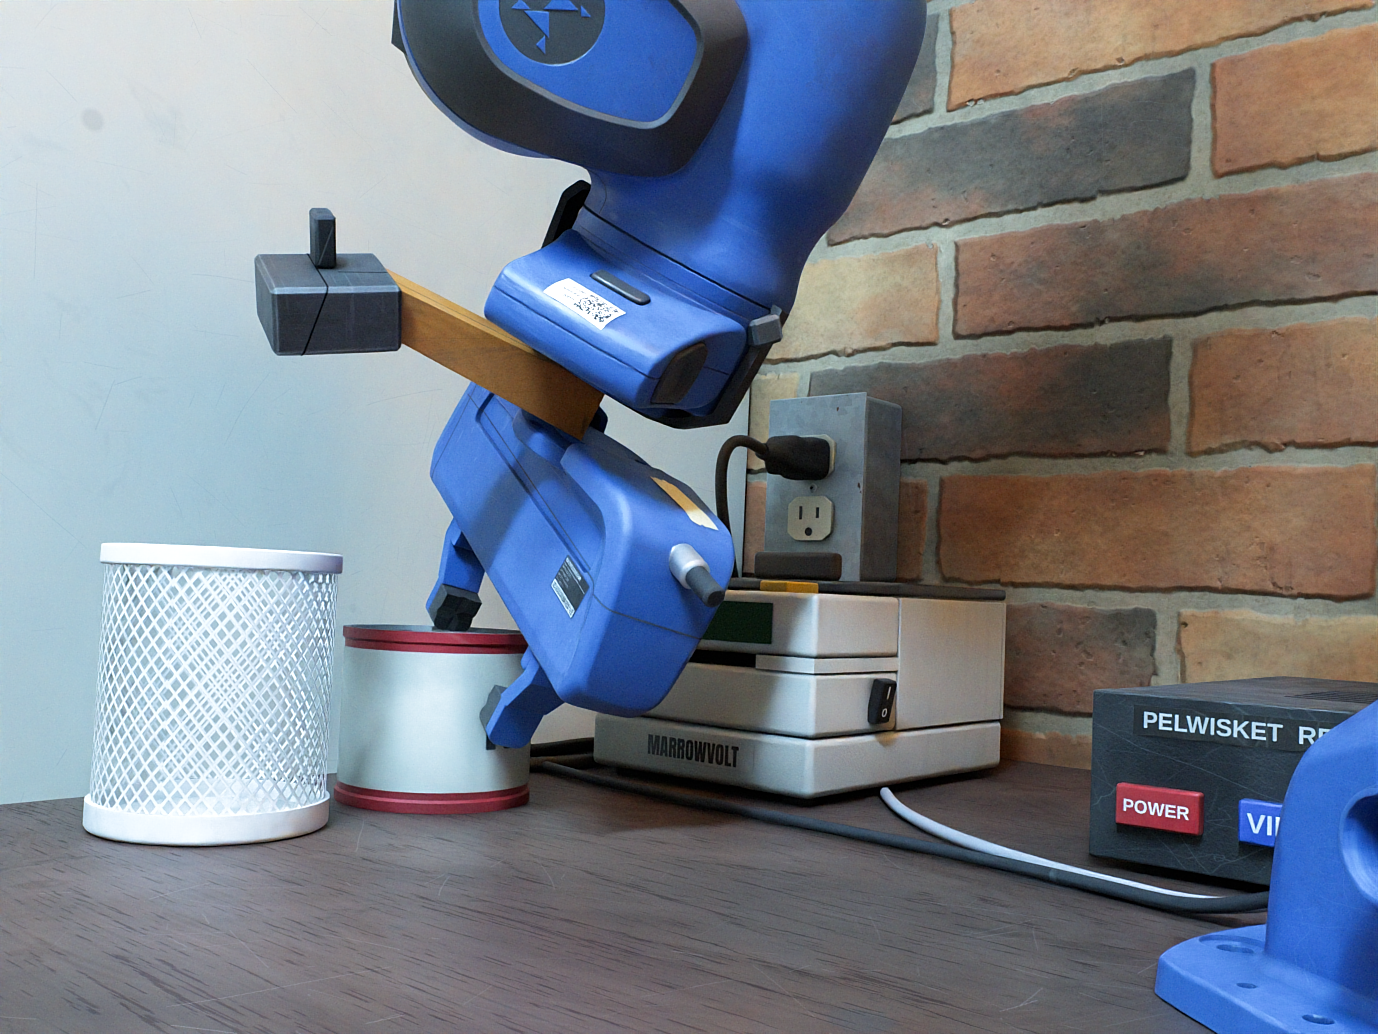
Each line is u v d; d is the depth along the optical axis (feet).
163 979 0.899
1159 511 2.290
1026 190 2.503
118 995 0.861
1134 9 2.382
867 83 1.395
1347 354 2.102
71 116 1.728
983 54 2.586
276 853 1.323
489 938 1.040
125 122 1.785
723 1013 0.879
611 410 2.547
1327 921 0.881
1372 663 2.048
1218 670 2.204
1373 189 2.093
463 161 2.253
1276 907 0.935
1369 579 2.059
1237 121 2.244
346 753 1.632
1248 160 2.227
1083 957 1.060
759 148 1.385
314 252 1.379
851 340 2.753
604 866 1.329
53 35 1.709
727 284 1.435
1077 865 1.442
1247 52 2.241
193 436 1.864
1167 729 1.389
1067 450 2.412
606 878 1.274
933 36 2.667
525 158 2.367
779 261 1.467
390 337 1.380
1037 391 2.460
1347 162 2.122
